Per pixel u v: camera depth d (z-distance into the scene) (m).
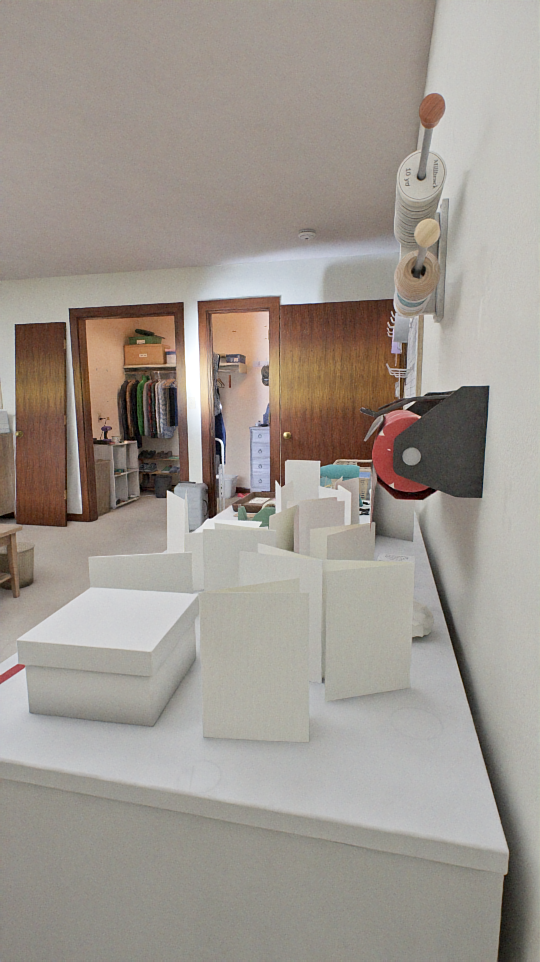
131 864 0.459
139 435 6.417
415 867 0.394
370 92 1.971
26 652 0.514
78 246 3.887
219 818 0.417
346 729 0.501
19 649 0.515
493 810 0.401
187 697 0.557
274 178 2.726
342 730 0.499
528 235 0.436
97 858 0.468
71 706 0.520
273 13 1.566
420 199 0.831
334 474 1.534
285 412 4.325
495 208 0.575
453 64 1.023
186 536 0.852
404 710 0.531
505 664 0.472
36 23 1.599
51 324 4.867
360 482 2.115
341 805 0.407
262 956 0.442
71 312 4.823
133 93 1.966
